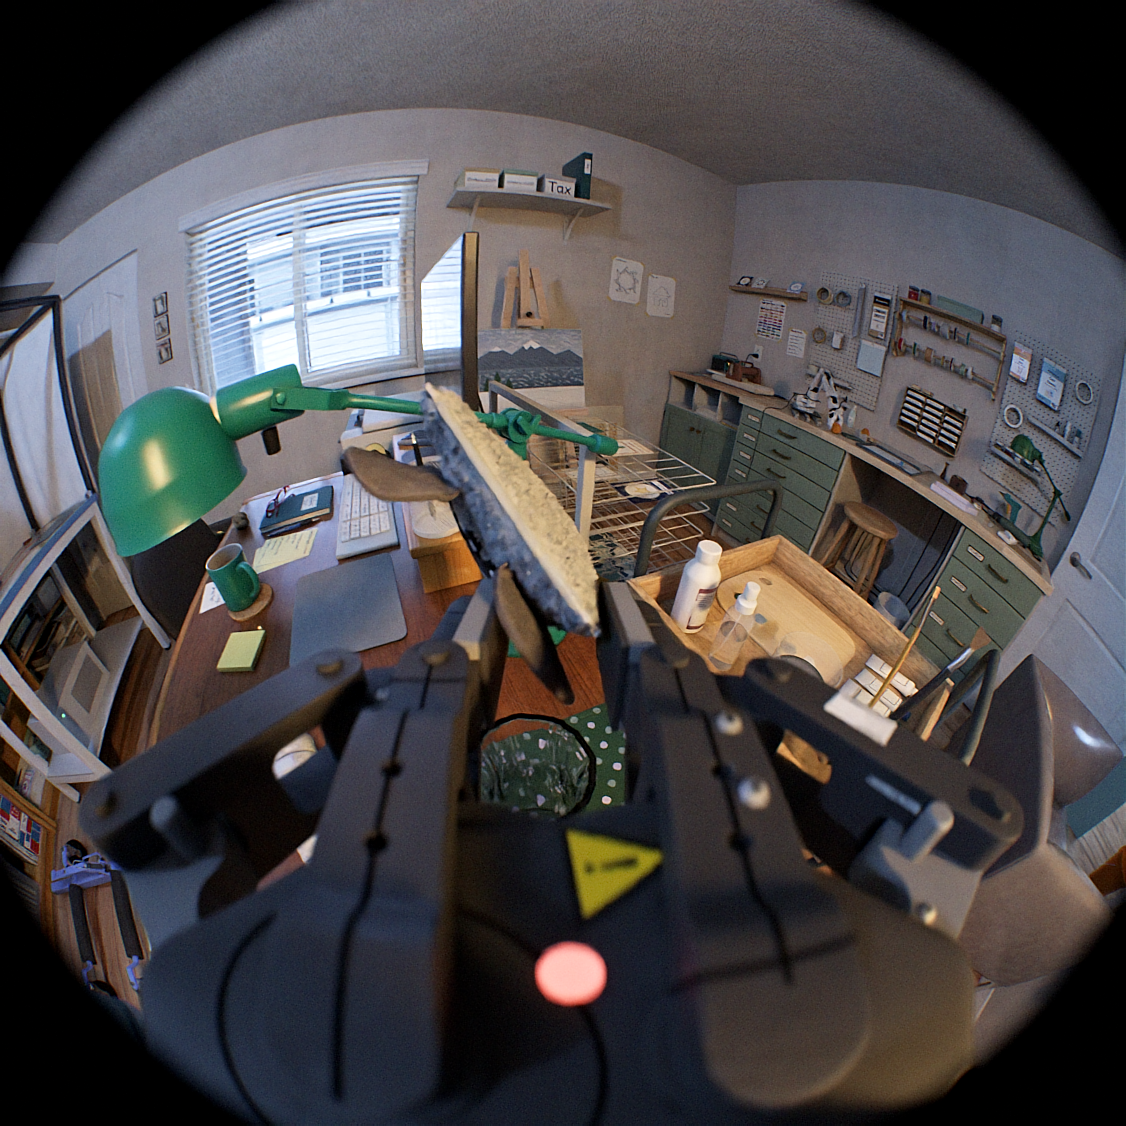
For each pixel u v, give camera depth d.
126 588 0.870
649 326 2.010
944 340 0.942
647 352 2.120
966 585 0.866
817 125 0.523
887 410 1.403
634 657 0.071
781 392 2.006
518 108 0.820
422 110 0.696
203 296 0.823
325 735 0.053
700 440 2.187
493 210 1.248
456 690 0.053
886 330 1.203
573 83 0.616
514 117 0.886
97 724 0.510
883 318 1.175
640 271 1.752
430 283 0.569
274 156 0.527
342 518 0.726
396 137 0.766
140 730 0.762
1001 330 0.625
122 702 0.808
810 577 0.579
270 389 0.172
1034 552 0.701
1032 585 0.592
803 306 1.604
